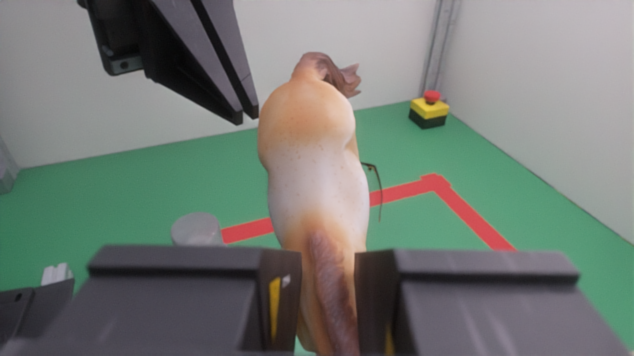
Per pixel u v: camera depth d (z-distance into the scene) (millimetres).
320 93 185
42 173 796
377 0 882
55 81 736
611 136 658
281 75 902
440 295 52
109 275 56
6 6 645
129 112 821
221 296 52
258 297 57
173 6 230
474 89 934
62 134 797
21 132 766
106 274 56
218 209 718
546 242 665
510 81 830
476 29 889
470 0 887
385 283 66
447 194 763
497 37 838
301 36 865
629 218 659
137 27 254
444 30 949
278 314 78
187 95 256
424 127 957
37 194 743
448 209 728
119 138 846
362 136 933
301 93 185
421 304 51
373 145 902
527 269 54
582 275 610
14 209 709
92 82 761
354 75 278
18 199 731
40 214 700
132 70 284
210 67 234
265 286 62
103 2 234
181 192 755
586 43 664
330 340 123
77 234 662
